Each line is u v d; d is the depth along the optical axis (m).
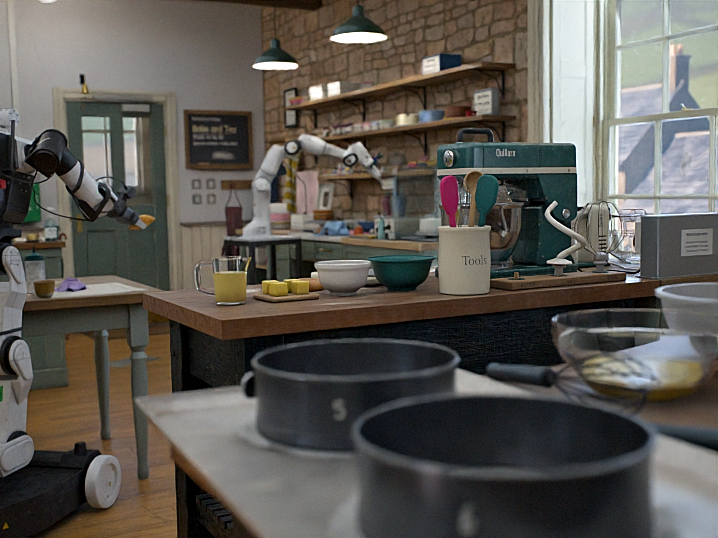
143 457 3.709
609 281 2.240
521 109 5.129
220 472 0.755
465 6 5.551
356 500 0.673
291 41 7.847
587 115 5.002
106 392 4.312
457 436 0.723
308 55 7.560
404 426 0.701
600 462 0.678
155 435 4.391
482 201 2.017
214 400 0.987
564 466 0.704
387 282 2.127
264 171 5.838
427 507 0.540
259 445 0.827
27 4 7.387
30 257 3.622
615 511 0.539
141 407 0.917
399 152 6.343
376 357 0.997
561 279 2.162
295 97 7.286
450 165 2.293
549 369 1.019
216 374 1.979
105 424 4.327
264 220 5.840
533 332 2.144
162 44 7.955
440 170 2.350
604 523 0.534
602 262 2.264
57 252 5.495
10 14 7.301
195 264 8.197
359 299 1.985
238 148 8.357
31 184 3.148
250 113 8.381
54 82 7.532
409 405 0.703
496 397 0.721
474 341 2.061
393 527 0.561
